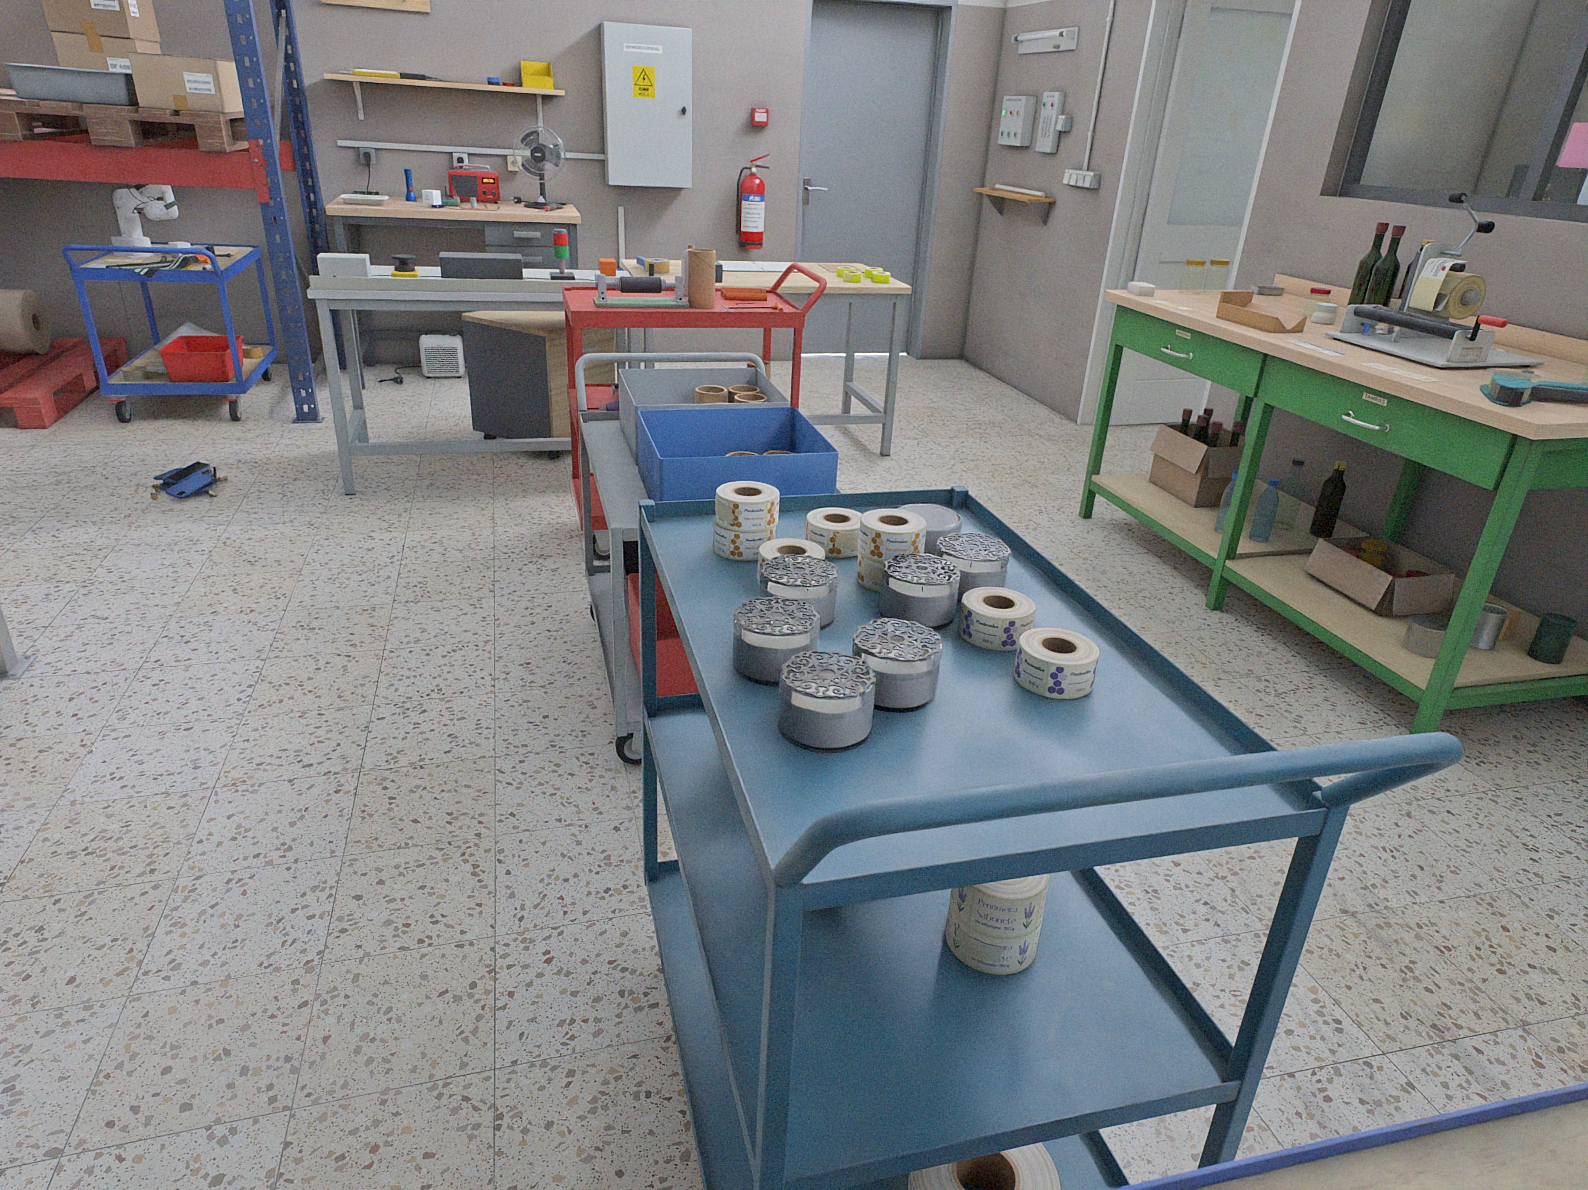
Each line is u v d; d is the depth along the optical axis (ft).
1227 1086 3.655
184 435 14.882
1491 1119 2.347
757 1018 3.893
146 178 14.002
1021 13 19.071
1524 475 7.785
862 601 4.531
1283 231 13.071
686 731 5.633
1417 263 9.837
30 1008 5.789
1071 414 18.205
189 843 7.046
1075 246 17.746
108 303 17.807
